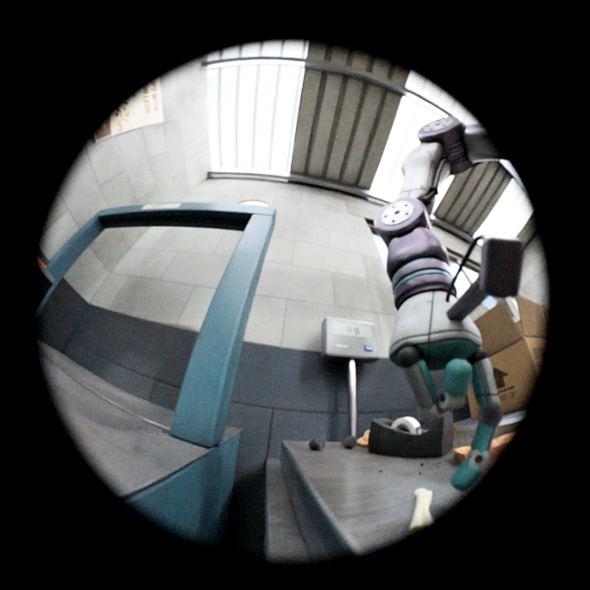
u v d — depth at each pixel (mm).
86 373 349
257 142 1444
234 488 356
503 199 1186
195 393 225
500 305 335
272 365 605
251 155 1533
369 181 1633
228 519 266
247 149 1479
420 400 89
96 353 488
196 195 1328
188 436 188
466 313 74
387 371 635
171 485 83
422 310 104
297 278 860
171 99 632
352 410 480
